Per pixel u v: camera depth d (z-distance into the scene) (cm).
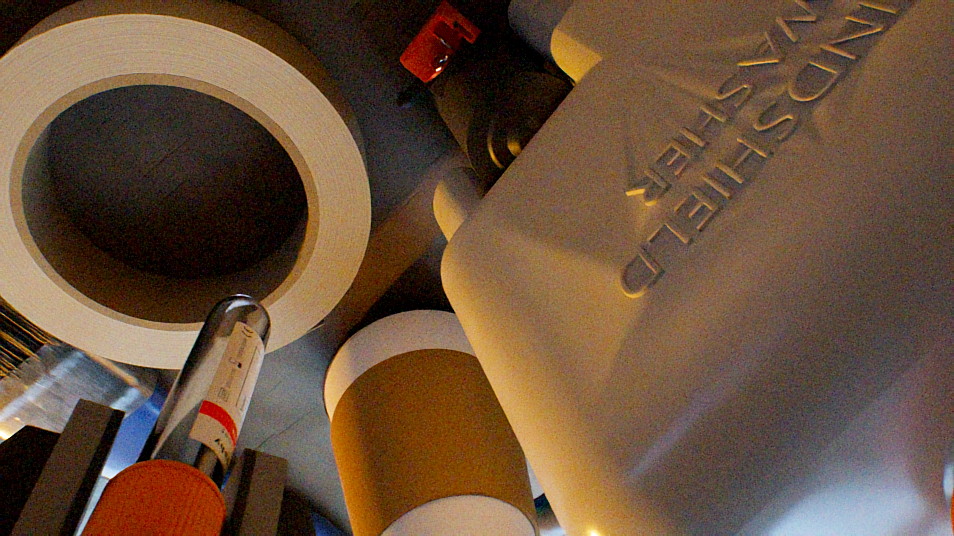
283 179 25.4
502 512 21.4
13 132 20.8
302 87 21.4
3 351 25.3
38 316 23.8
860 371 9.1
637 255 11.6
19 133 20.9
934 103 9.0
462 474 21.7
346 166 22.8
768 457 9.4
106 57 20.2
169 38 20.2
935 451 9.7
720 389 9.6
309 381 29.9
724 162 11.2
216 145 24.5
